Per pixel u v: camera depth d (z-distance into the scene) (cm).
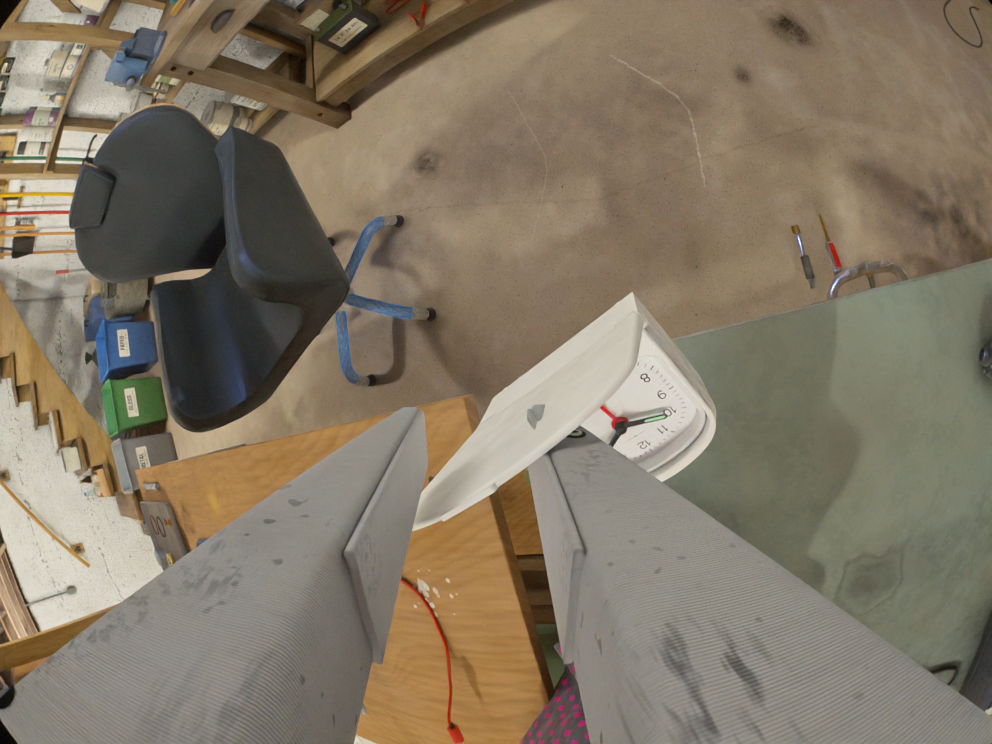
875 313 23.7
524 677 40.4
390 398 154.3
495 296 132.1
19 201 117.1
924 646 20.7
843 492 25.9
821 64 78.2
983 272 17.9
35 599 163.6
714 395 30.1
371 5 118.5
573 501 5.3
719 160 98.9
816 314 26.0
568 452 6.8
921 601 21.7
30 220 139.4
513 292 129.5
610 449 6.9
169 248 105.9
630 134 108.3
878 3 59.0
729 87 93.3
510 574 39.5
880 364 23.9
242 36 128.6
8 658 40.6
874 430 24.5
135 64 63.5
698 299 106.9
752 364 28.6
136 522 297.8
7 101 55.2
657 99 103.1
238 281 76.5
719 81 94.2
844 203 84.8
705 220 103.2
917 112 65.7
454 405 39.9
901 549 23.2
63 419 202.4
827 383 26.1
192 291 120.1
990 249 60.9
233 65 97.9
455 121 131.2
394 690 50.7
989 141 51.2
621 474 5.9
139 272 104.7
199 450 235.4
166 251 105.9
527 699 40.7
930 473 22.0
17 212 121.4
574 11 107.9
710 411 14.9
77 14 50.1
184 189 93.3
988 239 60.7
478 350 136.7
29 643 55.2
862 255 84.6
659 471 17.2
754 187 95.9
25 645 52.8
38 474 210.4
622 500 5.1
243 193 80.8
